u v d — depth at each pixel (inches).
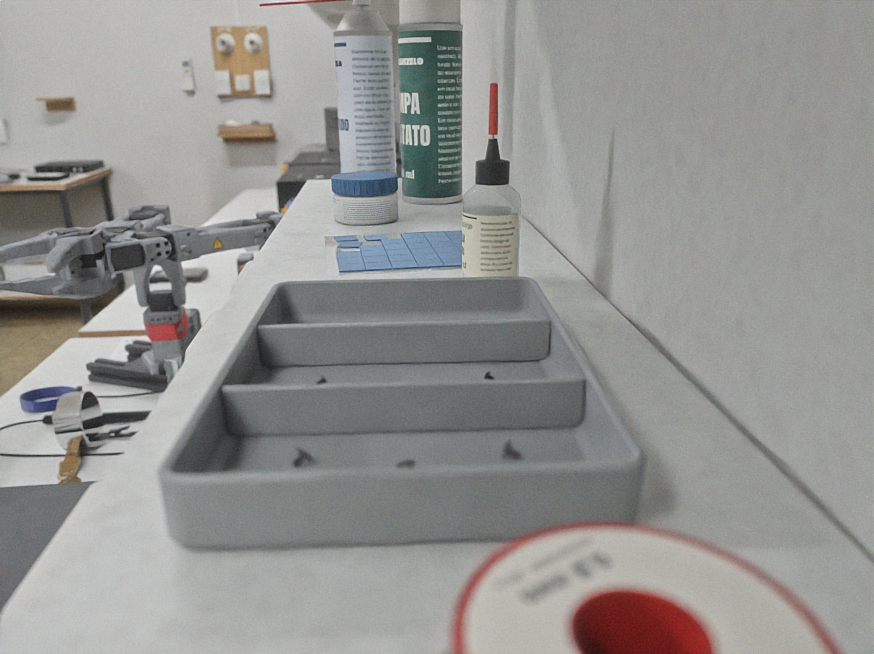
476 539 6.87
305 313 12.86
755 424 8.83
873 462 6.69
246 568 6.62
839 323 7.12
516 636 4.10
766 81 8.30
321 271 16.62
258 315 10.93
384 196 21.51
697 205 10.24
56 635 5.85
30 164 147.00
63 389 41.43
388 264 16.96
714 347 9.87
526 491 6.67
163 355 39.72
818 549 6.80
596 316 13.35
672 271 11.22
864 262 6.71
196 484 6.50
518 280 12.82
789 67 7.83
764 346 8.55
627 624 4.56
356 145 27.17
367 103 26.61
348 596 6.25
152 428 9.28
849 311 6.96
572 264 17.22
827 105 7.19
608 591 4.46
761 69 8.40
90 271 28.26
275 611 6.09
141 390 42.42
